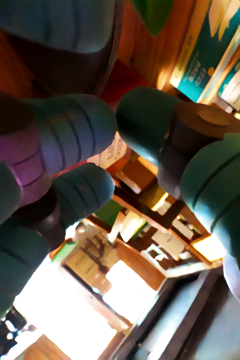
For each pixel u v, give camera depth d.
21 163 0.053
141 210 0.567
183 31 0.282
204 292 3.600
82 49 0.055
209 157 0.059
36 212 0.076
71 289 4.746
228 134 0.061
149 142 0.077
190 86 0.327
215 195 0.058
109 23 0.055
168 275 5.587
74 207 0.089
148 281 5.548
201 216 0.066
